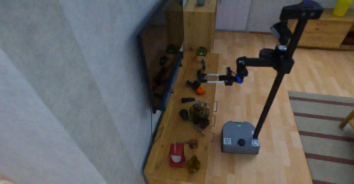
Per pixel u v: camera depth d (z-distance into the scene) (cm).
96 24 67.6
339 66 283.0
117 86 87.6
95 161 76.7
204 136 144.9
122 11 84.1
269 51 136.1
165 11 121.3
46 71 49.8
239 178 172.5
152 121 146.6
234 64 294.6
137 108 114.2
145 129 132.7
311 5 95.1
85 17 61.7
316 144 193.1
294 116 219.2
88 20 63.3
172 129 150.4
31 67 45.6
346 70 275.8
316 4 95.8
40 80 48.3
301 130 205.6
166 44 132.6
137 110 114.5
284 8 93.5
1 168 109.0
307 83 259.0
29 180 116.1
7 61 41.2
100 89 74.6
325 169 174.9
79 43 60.4
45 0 47.2
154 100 120.2
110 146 87.3
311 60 295.9
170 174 125.1
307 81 261.8
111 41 78.4
